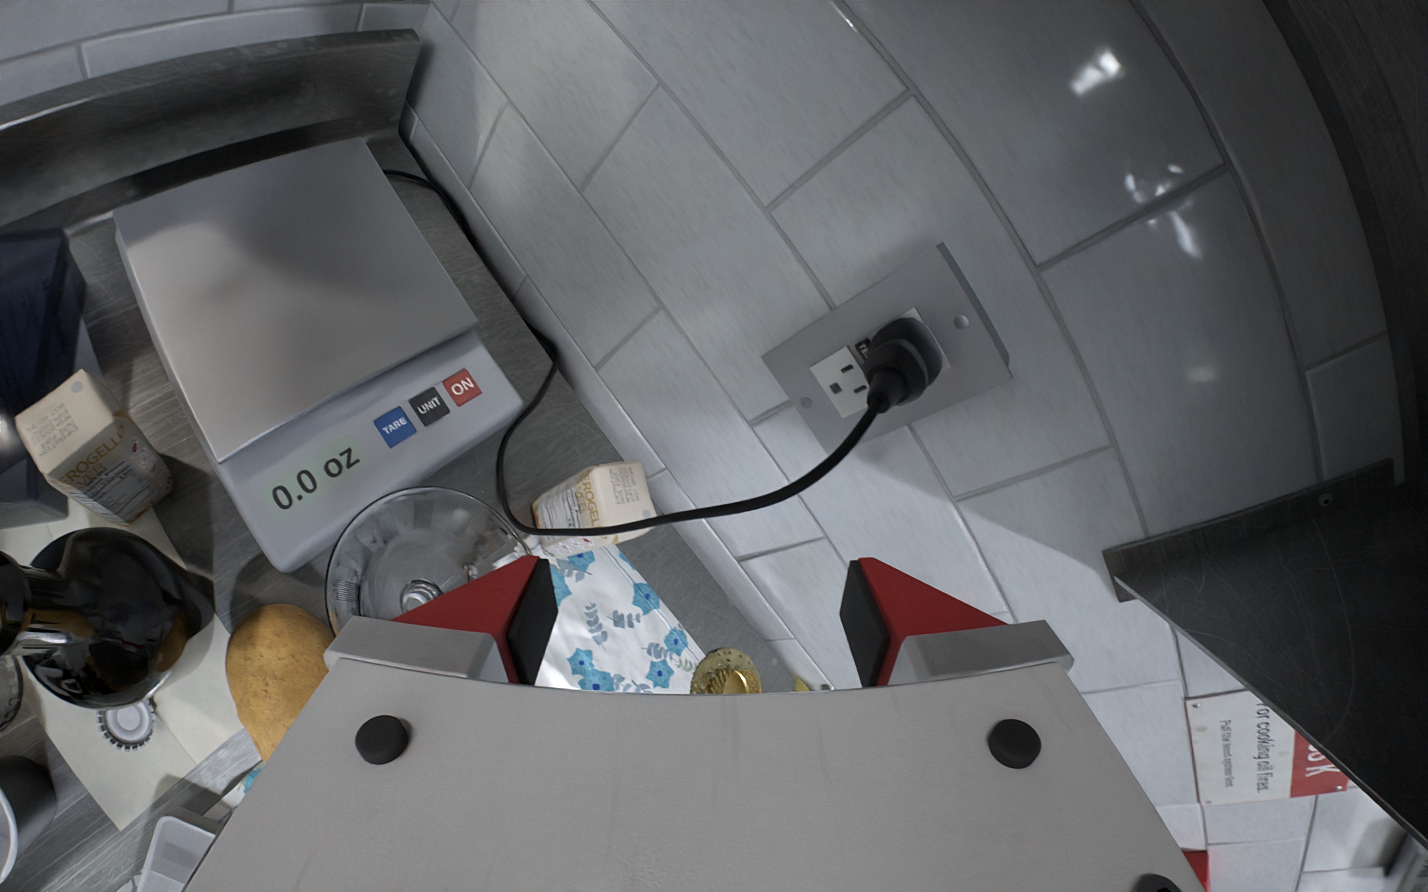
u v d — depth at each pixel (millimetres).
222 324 204
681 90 246
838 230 243
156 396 207
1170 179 142
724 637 412
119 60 148
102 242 194
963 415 254
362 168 284
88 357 180
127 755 140
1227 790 231
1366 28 56
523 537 339
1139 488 209
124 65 154
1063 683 51
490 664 71
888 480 303
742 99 232
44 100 115
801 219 251
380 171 293
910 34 173
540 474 364
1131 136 143
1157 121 134
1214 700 218
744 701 54
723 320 314
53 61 113
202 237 204
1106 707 278
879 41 182
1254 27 91
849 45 190
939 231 215
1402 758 57
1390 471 112
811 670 457
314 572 245
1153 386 185
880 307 224
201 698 178
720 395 347
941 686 53
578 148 305
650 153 279
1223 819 243
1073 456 225
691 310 324
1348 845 161
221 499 221
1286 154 105
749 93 228
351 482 243
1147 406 190
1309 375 132
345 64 268
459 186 391
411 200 364
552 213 348
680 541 420
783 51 207
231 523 221
